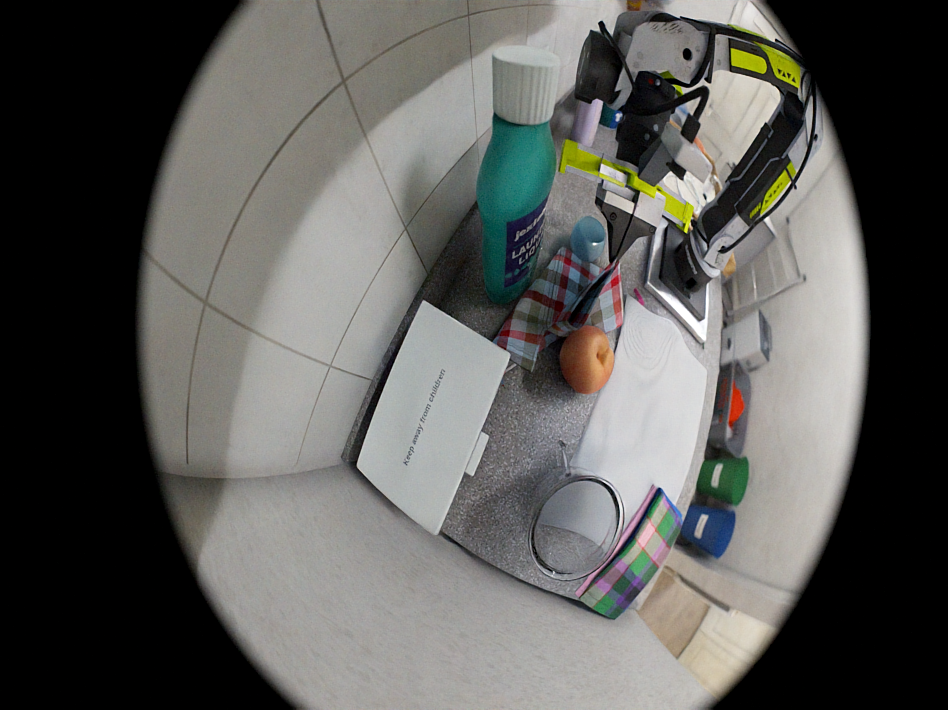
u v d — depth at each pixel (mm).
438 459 199
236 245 53
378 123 122
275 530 73
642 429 301
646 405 312
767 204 114
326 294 148
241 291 65
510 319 326
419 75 126
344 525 159
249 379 81
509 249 239
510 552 257
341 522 159
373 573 133
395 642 76
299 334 129
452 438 205
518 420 311
